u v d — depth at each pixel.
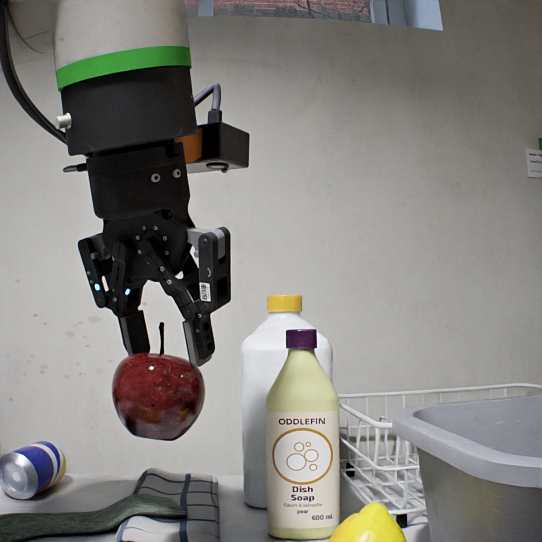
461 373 1.021
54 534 0.586
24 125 0.975
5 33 0.393
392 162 1.037
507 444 0.567
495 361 1.029
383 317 1.014
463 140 1.056
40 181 0.971
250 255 0.999
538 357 1.039
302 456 0.615
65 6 0.379
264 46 1.031
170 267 0.452
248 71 1.024
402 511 0.627
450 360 1.020
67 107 0.408
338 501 0.622
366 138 1.036
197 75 1.014
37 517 0.622
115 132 0.397
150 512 0.636
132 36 0.382
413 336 1.017
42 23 0.398
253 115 1.018
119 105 0.393
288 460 0.616
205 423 0.969
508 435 0.569
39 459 0.739
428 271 1.029
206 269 0.433
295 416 0.619
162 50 0.397
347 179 1.026
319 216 1.016
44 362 0.949
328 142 1.028
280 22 1.038
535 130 1.076
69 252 0.968
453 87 1.063
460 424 0.567
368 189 1.029
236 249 0.997
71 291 0.963
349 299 1.010
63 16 0.382
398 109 1.047
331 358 0.760
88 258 0.487
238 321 0.988
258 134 1.016
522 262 1.050
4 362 0.941
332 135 1.030
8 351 0.943
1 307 0.948
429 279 1.028
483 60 1.076
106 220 0.468
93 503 0.732
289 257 1.005
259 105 1.021
